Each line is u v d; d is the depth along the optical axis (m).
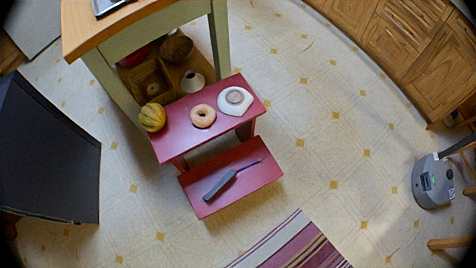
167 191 1.164
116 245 1.028
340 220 1.089
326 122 1.321
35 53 1.604
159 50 1.172
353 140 1.273
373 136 1.282
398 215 1.073
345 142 1.269
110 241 1.035
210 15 0.716
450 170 0.990
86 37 0.449
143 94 1.143
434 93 1.096
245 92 0.791
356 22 1.403
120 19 0.470
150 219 1.100
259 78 1.447
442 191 0.956
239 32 1.622
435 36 0.897
